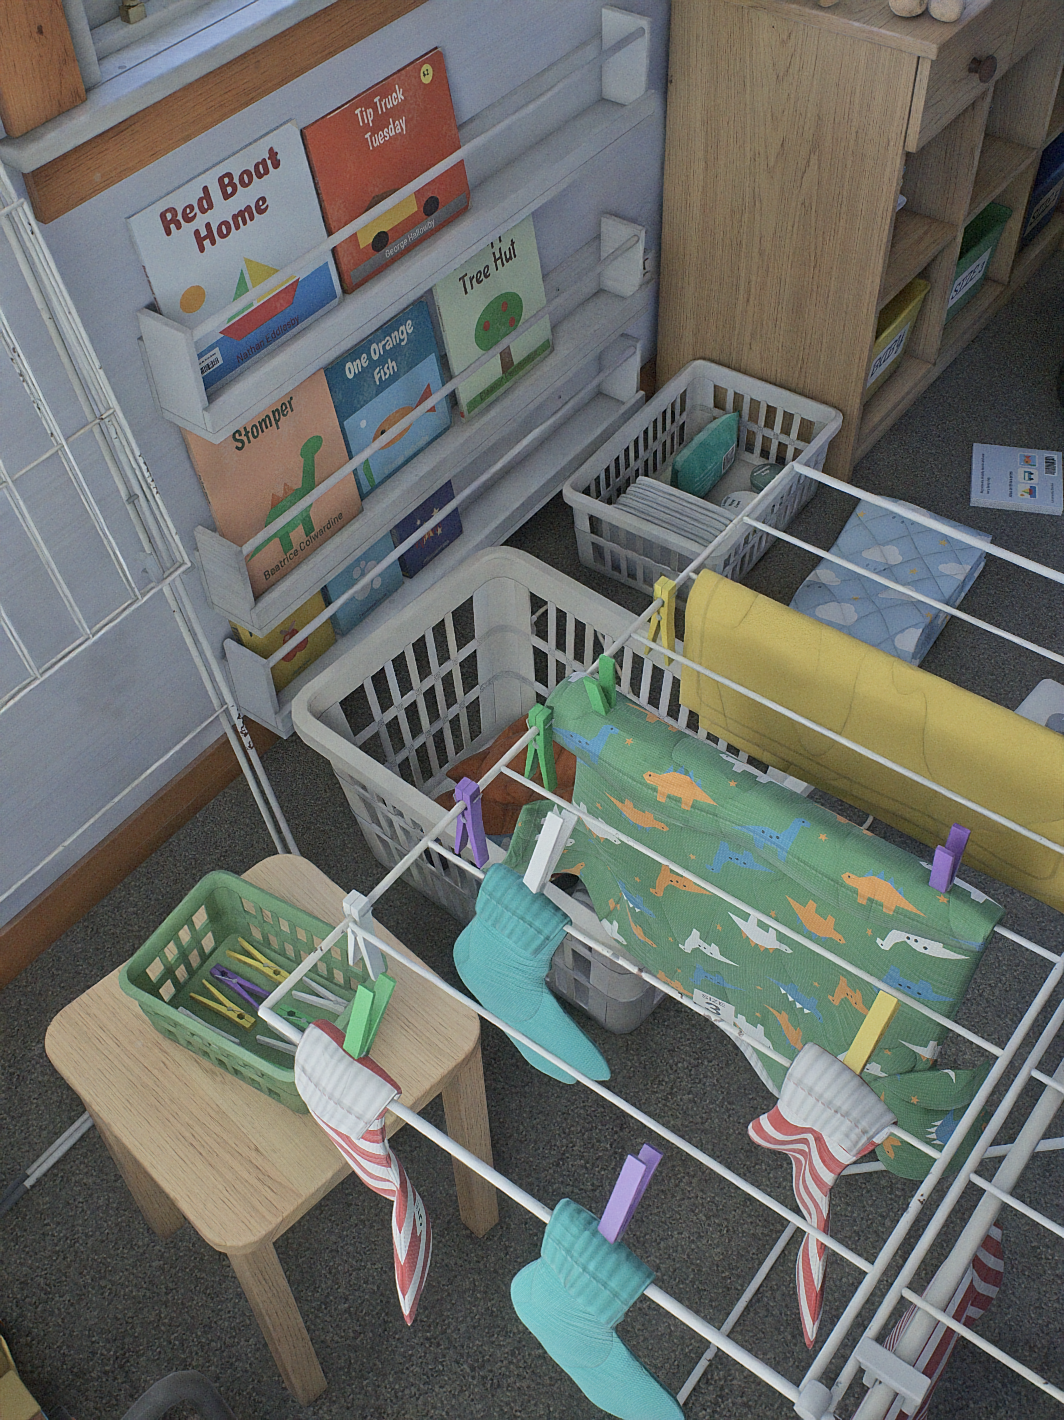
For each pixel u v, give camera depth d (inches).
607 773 37.21
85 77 59.11
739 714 42.19
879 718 38.77
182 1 63.17
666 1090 74.47
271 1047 56.68
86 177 60.50
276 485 77.63
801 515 101.87
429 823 70.61
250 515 76.88
